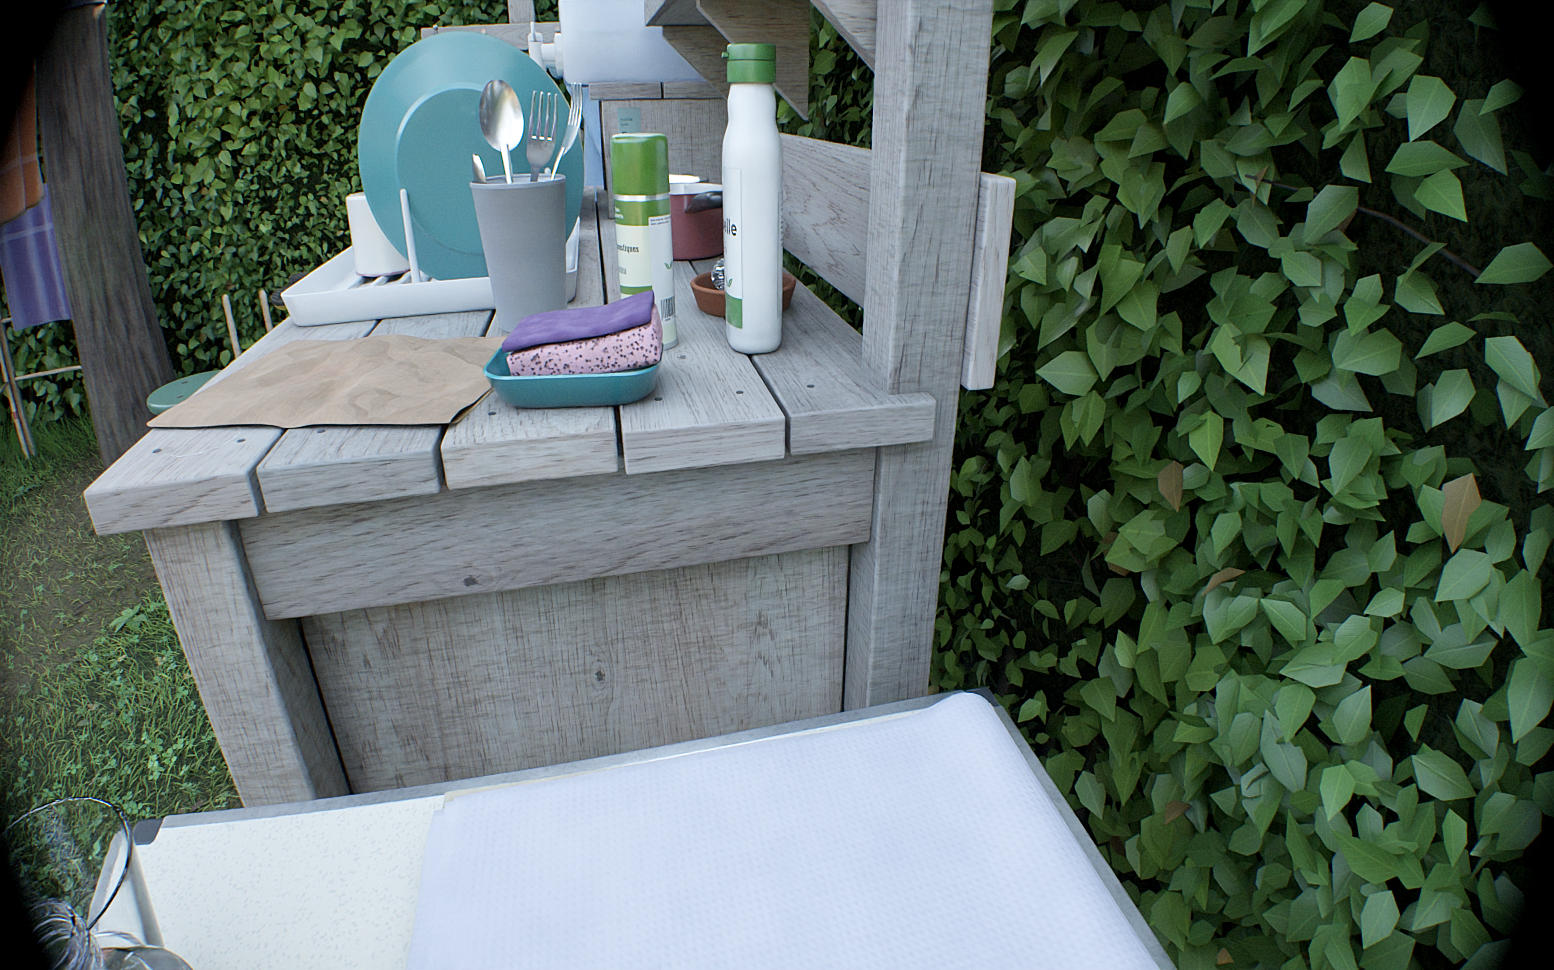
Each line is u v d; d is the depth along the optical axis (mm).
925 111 457
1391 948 466
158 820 385
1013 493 1071
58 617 1728
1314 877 544
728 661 655
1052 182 974
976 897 345
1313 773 579
